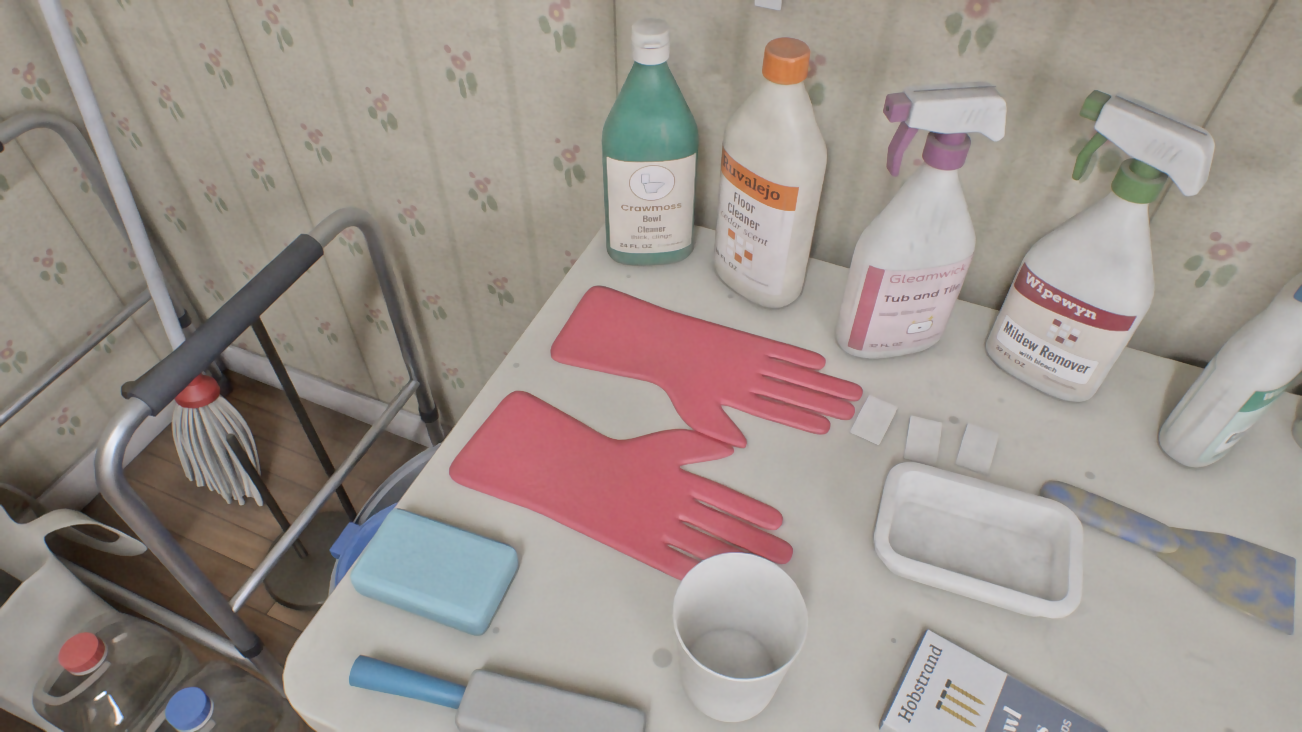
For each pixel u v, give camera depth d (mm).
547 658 615
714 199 934
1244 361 642
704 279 878
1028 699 582
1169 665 614
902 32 722
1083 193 757
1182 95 668
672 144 780
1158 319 815
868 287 737
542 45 883
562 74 899
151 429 1633
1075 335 717
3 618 1083
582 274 882
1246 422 676
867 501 704
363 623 632
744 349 809
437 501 701
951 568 661
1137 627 633
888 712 576
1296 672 612
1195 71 652
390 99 1030
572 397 774
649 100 750
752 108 720
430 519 658
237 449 1220
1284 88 636
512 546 674
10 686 1114
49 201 1322
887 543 639
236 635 1114
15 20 1196
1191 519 694
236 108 1163
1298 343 622
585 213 1031
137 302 1462
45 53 1248
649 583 654
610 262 894
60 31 1037
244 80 1115
